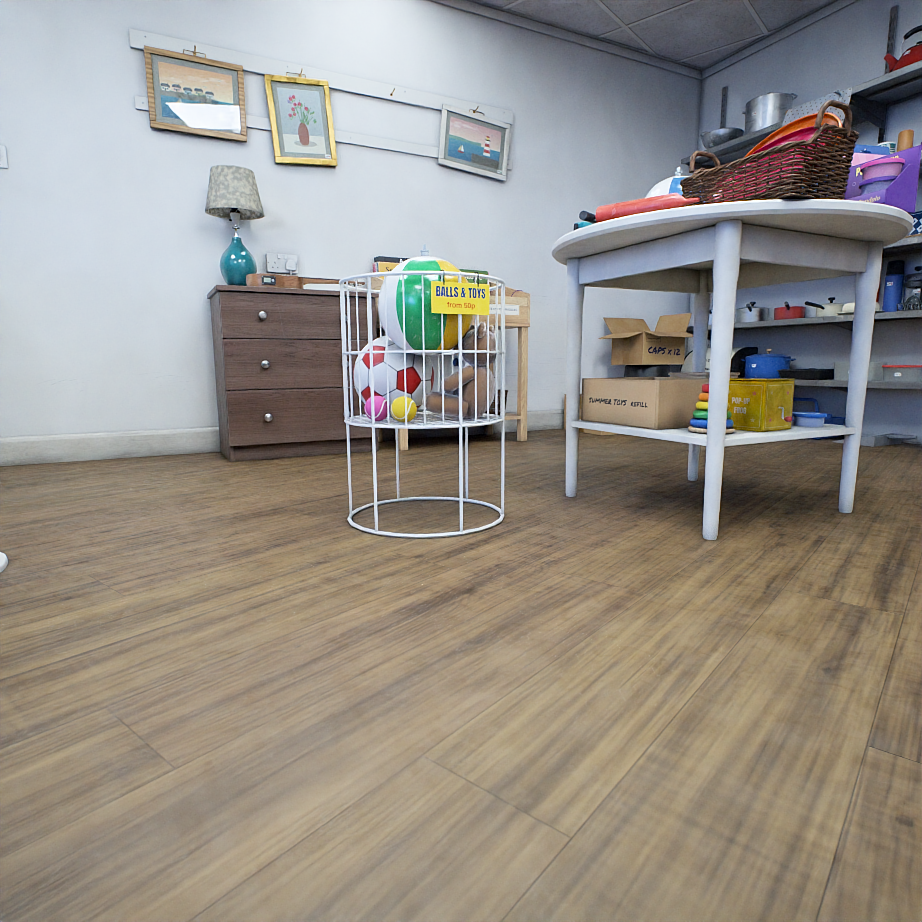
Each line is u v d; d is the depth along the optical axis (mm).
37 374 2591
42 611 1050
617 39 3635
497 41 3342
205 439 2920
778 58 3564
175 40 2640
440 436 3498
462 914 469
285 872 508
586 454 2795
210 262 2838
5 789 610
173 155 2710
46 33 2449
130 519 1670
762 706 748
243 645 918
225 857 524
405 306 1406
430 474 2317
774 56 3585
